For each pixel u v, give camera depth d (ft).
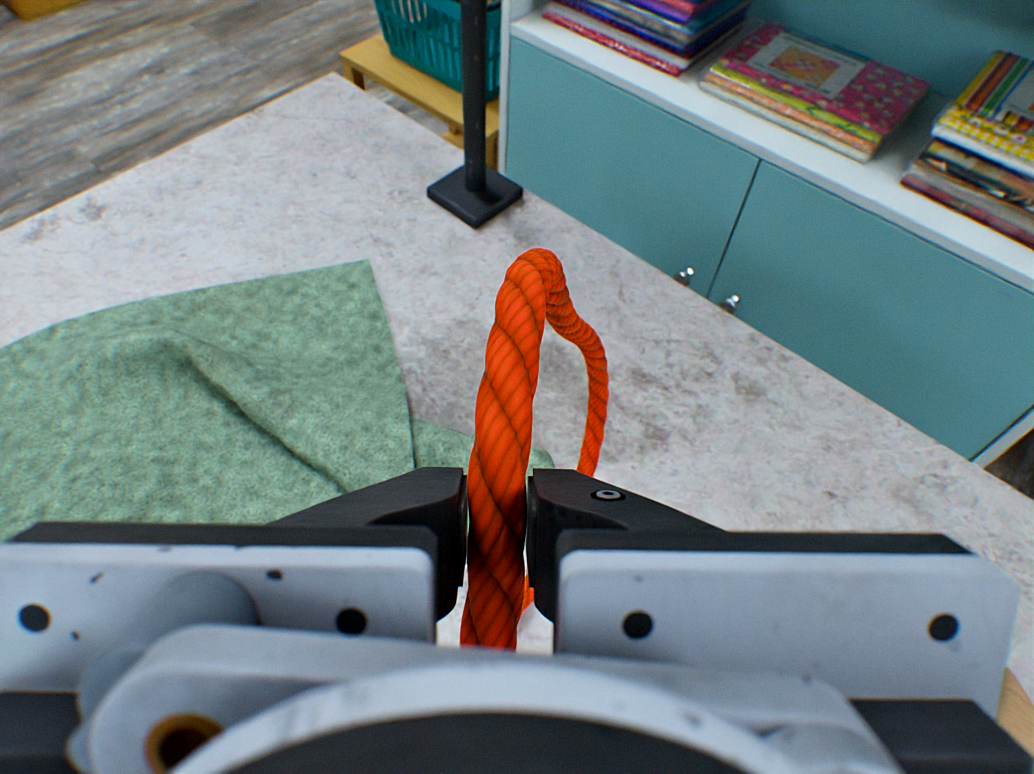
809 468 1.482
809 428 1.542
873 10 3.458
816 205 3.164
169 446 1.434
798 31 3.557
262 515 1.354
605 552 0.218
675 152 3.515
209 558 0.207
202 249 1.796
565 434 1.508
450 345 1.641
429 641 0.213
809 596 0.208
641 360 1.637
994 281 2.830
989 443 3.359
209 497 1.370
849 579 0.208
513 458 0.415
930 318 3.121
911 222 2.915
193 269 1.753
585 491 0.399
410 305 1.710
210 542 0.219
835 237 3.197
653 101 3.418
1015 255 2.798
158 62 7.034
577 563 0.210
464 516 0.412
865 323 3.369
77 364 1.483
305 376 1.524
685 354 1.653
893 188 3.022
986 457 3.356
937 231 2.867
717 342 1.679
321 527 0.233
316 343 1.611
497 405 0.428
